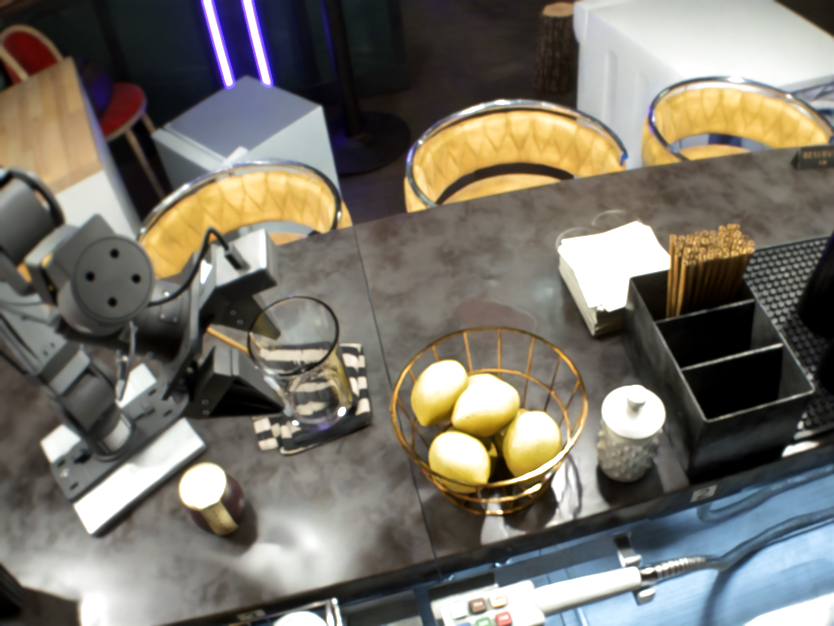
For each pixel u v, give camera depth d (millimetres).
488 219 1111
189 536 820
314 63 2971
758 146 1866
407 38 3538
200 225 1405
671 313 902
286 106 2355
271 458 880
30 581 780
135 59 2636
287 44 2856
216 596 780
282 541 819
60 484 829
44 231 461
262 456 882
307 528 828
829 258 892
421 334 985
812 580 1076
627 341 948
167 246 1345
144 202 2842
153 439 876
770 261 1058
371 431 901
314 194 1371
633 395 765
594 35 1973
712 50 1803
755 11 1968
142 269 442
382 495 852
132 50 2597
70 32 2405
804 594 1064
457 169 1506
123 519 831
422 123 3066
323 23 2832
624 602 1079
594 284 952
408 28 3607
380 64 3091
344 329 992
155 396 903
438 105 3146
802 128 1517
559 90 3194
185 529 825
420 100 3175
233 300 519
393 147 2927
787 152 1221
